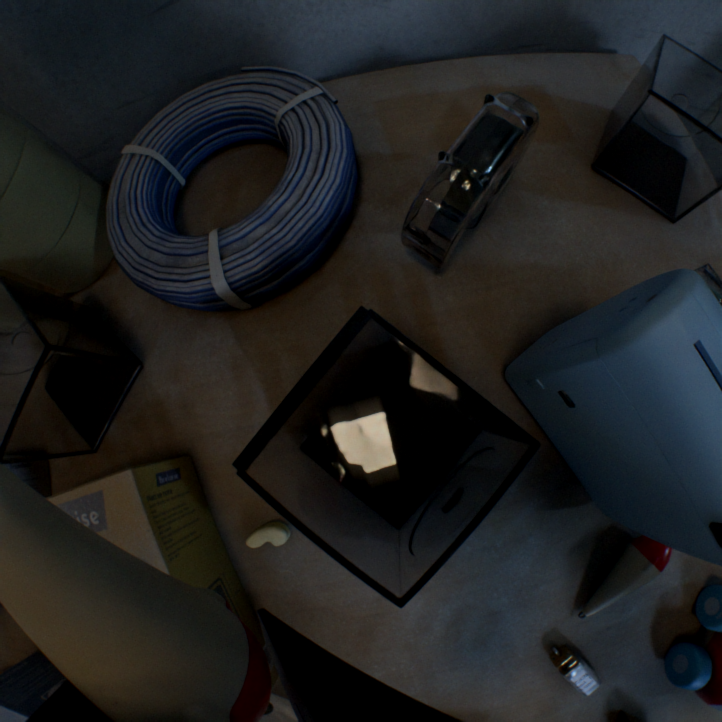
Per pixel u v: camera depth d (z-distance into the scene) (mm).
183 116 186
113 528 135
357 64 243
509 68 226
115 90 195
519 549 172
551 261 198
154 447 195
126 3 138
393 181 213
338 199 177
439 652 164
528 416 184
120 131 233
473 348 193
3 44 122
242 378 199
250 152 226
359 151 219
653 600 157
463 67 229
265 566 179
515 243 201
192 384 200
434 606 170
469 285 199
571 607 162
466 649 163
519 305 195
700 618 141
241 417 195
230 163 225
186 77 210
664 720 136
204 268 164
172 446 195
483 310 196
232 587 168
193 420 196
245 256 163
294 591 176
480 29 222
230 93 187
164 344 206
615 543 167
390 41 225
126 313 212
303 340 200
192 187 225
